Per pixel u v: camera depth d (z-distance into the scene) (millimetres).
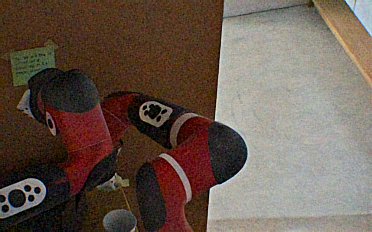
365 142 3931
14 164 2387
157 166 1770
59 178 1697
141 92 2357
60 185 1694
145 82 2339
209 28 2287
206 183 1796
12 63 2172
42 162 2412
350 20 4409
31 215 1680
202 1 2225
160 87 2366
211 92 2432
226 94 4121
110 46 2230
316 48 4376
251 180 3750
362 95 4147
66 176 1711
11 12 2081
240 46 4368
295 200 3680
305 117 4030
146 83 2342
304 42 4406
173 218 1753
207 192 2689
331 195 3706
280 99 4109
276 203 3666
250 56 4317
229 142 1809
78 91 1737
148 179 1760
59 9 2115
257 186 3728
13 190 1635
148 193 1758
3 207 1623
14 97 2243
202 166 1783
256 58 4308
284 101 4100
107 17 2171
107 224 2273
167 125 1946
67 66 2230
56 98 1741
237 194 3693
